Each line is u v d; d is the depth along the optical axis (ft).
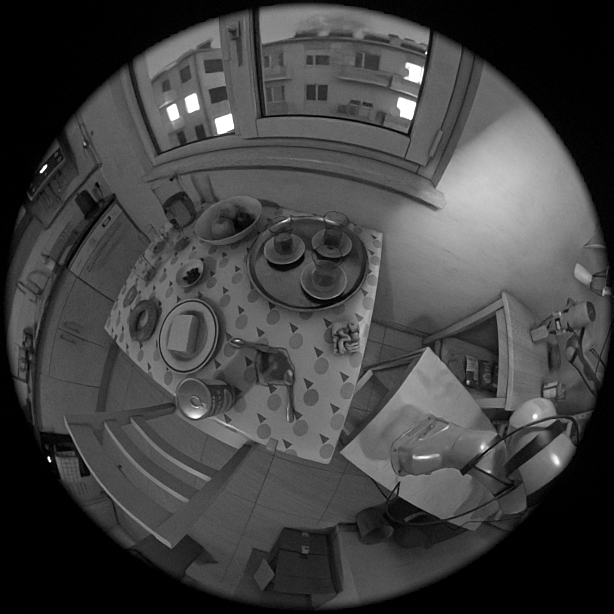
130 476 1.753
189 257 1.542
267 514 2.051
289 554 1.023
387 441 1.201
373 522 1.559
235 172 1.529
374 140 0.987
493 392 2.439
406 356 1.914
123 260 2.961
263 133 1.141
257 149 1.295
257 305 1.336
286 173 1.452
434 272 1.944
